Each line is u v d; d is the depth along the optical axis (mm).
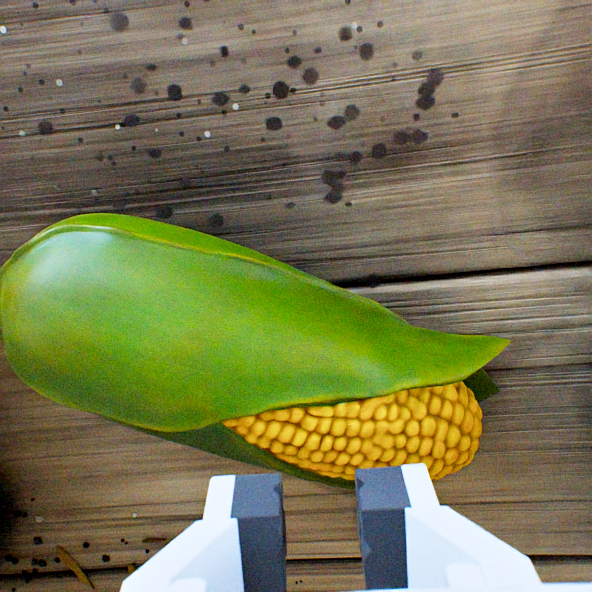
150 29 216
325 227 232
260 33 212
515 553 125
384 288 239
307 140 222
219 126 224
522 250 228
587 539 265
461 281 235
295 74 215
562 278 230
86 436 274
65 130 230
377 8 206
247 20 211
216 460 271
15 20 219
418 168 222
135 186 234
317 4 208
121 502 283
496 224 226
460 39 207
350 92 216
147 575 126
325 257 236
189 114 223
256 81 217
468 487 263
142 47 218
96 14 216
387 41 209
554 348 239
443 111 215
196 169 230
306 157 224
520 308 235
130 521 286
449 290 235
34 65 224
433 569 136
